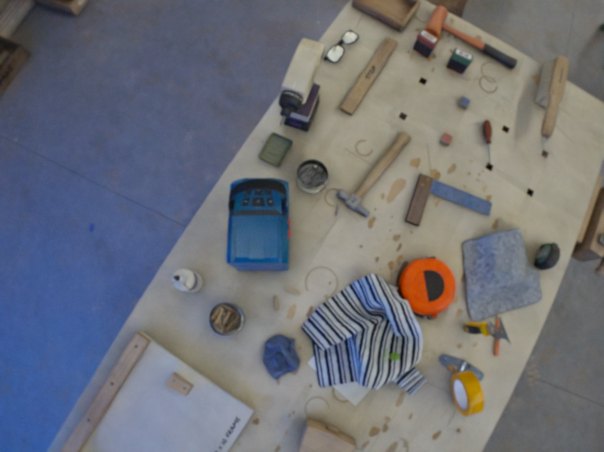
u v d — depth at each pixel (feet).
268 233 2.865
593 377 5.745
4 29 7.183
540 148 3.687
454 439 3.051
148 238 6.333
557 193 3.574
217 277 3.391
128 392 3.095
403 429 3.080
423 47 3.811
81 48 7.257
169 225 6.384
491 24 7.395
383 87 3.831
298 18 7.365
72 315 6.022
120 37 7.301
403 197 3.560
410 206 3.490
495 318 3.296
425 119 3.749
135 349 3.108
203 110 6.878
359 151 3.666
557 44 7.312
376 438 3.065
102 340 5.934
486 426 3.071
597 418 5.584
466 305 3.327
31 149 6.731
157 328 3.284
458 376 2.970
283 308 3.330
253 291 3.364
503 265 3.238
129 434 3.009
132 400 3.079
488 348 3.234
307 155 3.656
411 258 3.429
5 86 7.005
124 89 7.003
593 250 3.440
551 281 3.368
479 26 7.374
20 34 7.392
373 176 3.535
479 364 3.202
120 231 6.360
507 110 3.786
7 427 5.561
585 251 3.537
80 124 6.839
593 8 7.584
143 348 3.113
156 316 3.309
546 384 5.738
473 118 3.758
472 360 3.212
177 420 3.045
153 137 6.759
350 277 3.391
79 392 5.727
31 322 5.983
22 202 6.484
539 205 3.544
